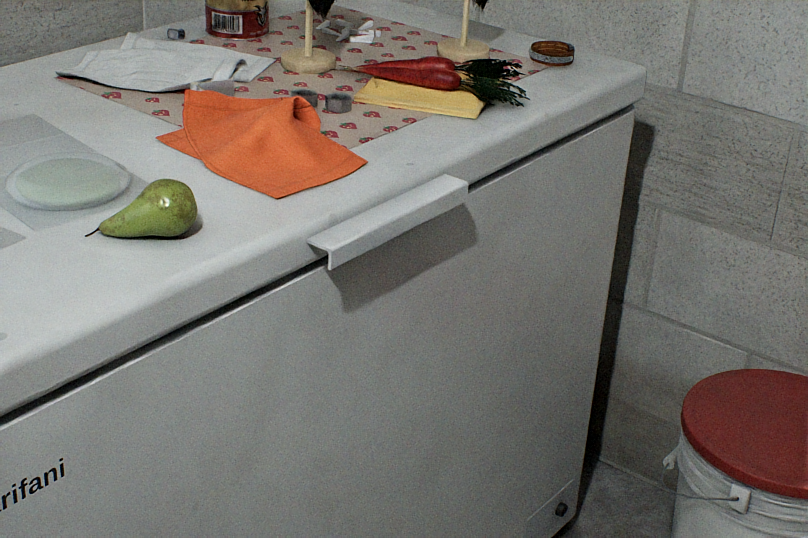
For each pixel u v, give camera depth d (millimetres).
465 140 1463
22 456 1036
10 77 1581
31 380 1011
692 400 1867
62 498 1091
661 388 2194
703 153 1988
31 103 1501
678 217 2057
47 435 1051
